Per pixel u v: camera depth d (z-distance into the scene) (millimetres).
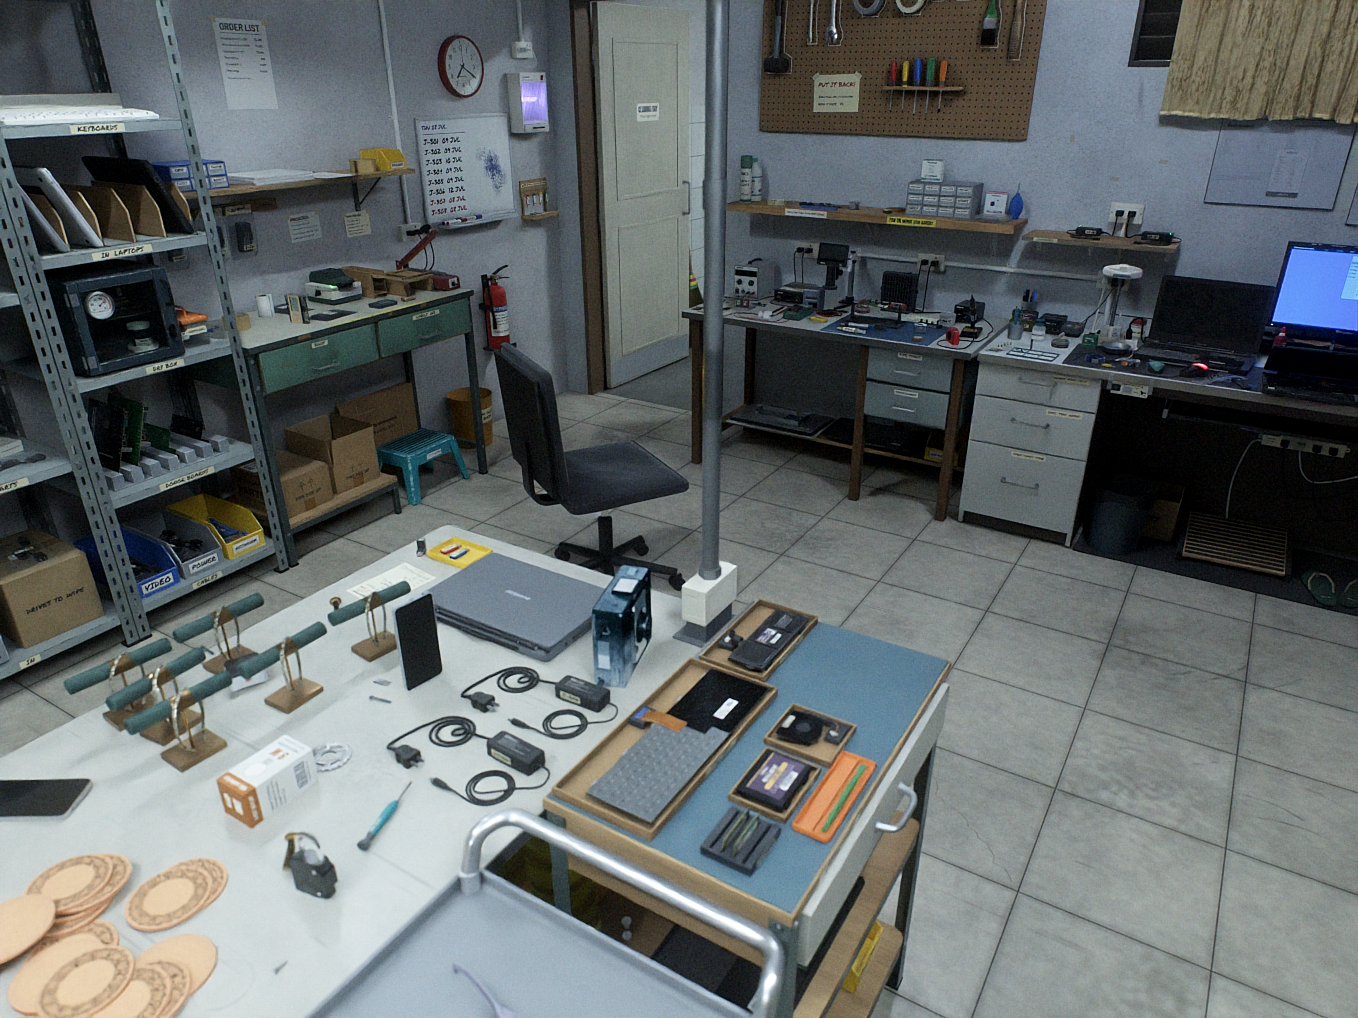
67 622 2912
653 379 5680
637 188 5236
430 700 1574
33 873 1236
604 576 1958
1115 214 3595
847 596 3344
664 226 5537
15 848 1275
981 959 1981
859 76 3941
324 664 1669
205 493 3639
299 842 1180
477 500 4089
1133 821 2344
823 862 1190
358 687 1607
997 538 3756
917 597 3337
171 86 3197
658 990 1034
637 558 3604
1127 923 2064
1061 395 3445
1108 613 3239
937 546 3693
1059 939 2027
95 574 3183
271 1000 1067
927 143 3919
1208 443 3706
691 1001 1020
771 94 4172
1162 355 3390
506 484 4247
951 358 3598
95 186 2990
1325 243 3257
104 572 3138
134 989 1065
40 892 1178
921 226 3836
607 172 4988
